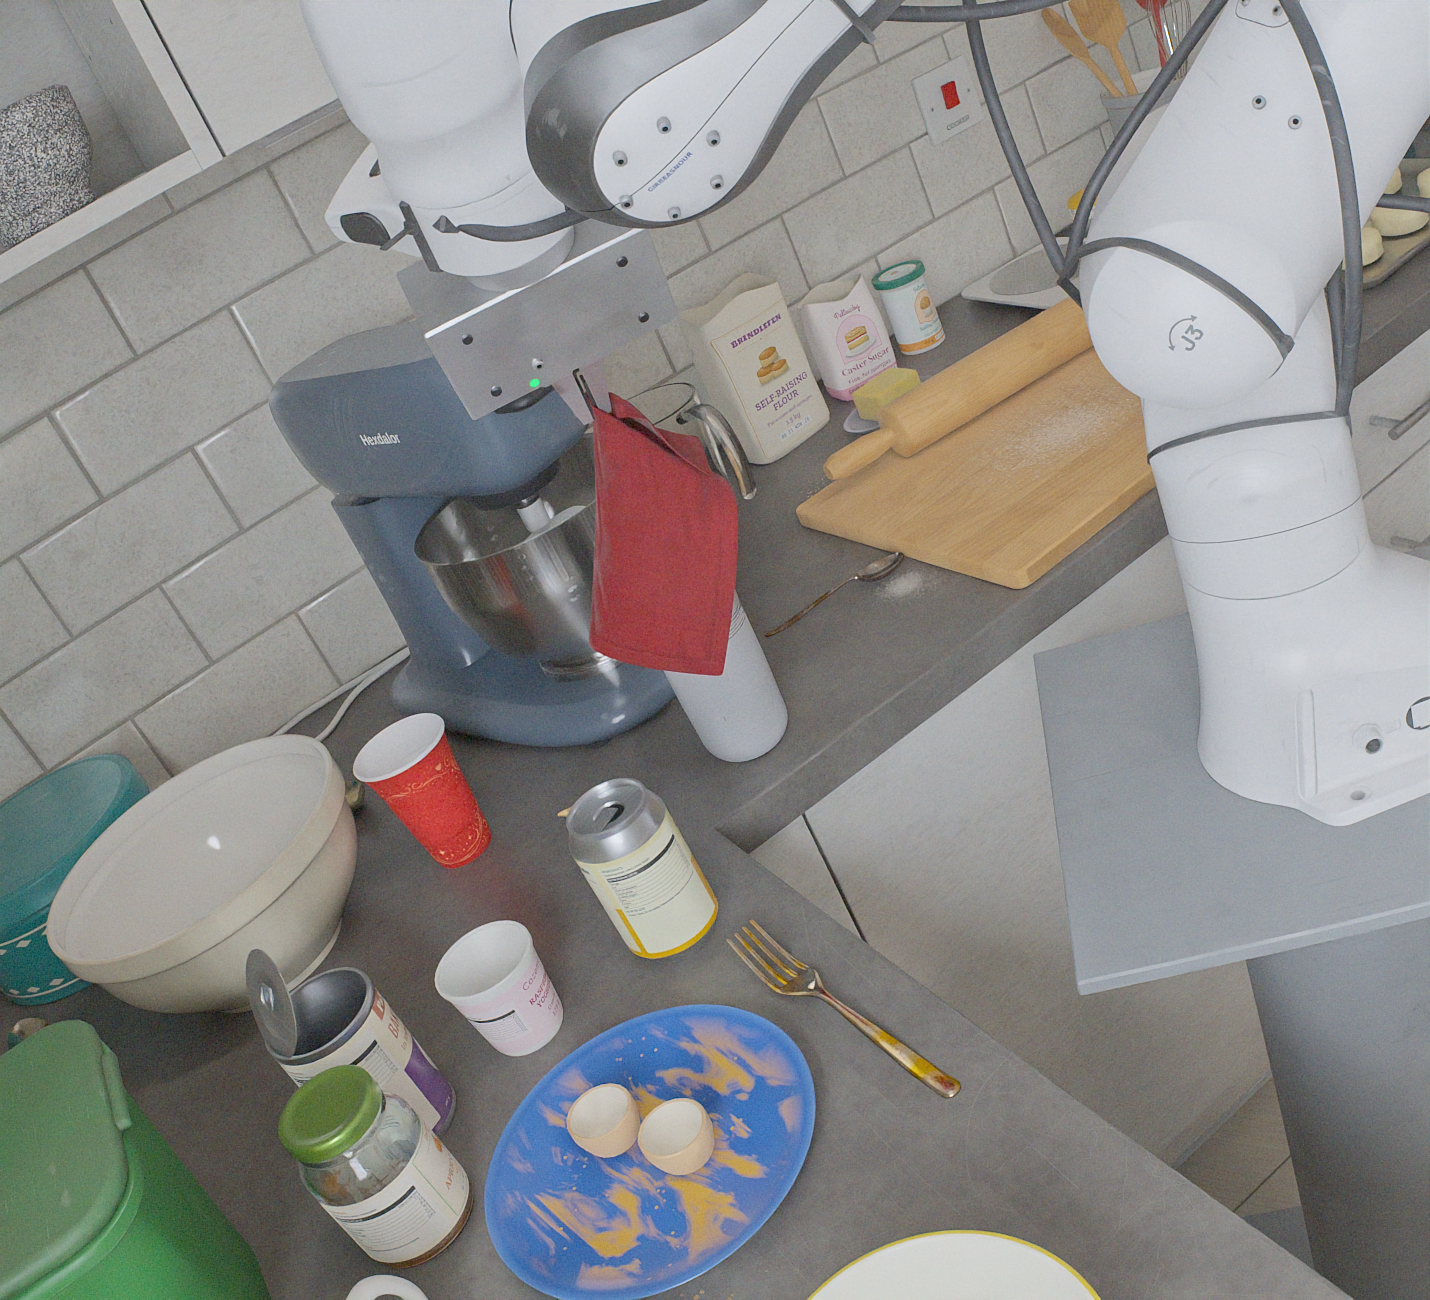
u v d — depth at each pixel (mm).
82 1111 655
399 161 594
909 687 1039
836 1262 644
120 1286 605
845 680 1078
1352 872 731
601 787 868
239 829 1142
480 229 616
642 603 836
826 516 1292
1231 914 743
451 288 686
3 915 1095
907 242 1656
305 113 983
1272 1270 550
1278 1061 968
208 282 1275
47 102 954
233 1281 696
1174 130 600
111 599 1310
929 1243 559
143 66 929
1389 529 1360
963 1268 561
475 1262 729
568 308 698
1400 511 1362
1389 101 563
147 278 1246
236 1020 1017
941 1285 567
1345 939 837
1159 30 1560
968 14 589
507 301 678
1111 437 1199
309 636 1424
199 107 948
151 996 940
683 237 1510
